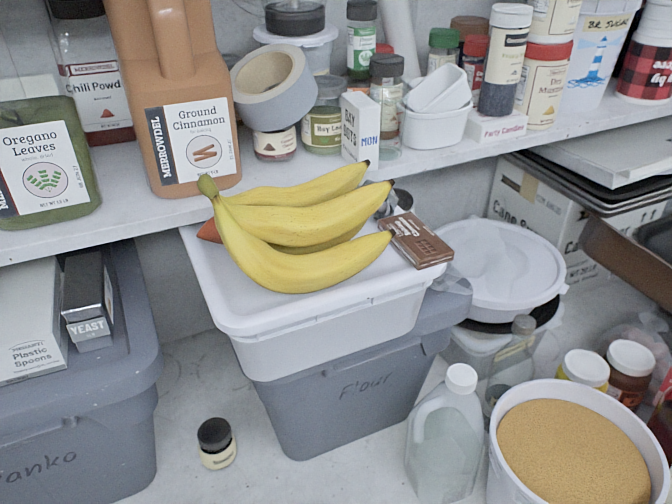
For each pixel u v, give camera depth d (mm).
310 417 804
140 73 602
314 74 779
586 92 883
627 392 919
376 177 744
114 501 835
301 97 671
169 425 963
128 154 779
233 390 1027
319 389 763
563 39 768
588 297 1247
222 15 842
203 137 636
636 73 913
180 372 1065
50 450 695
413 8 971
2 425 610
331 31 769
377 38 972
